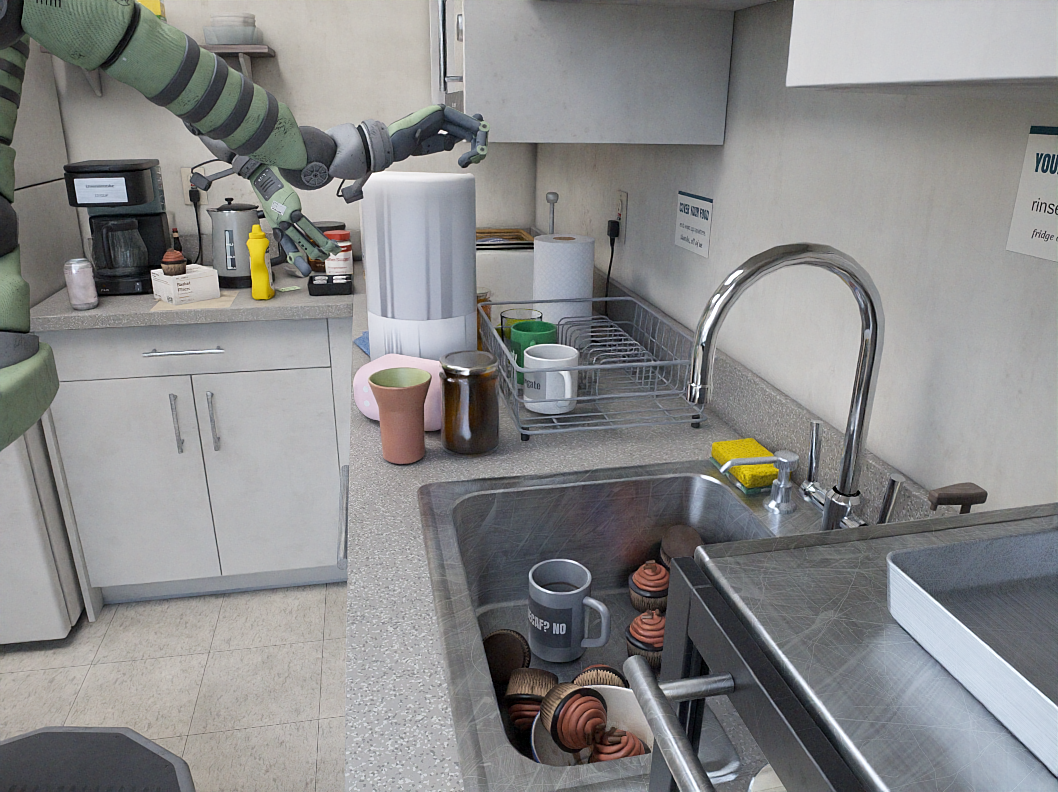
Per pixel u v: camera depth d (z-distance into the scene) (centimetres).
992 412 72.0
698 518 107.5
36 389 102.8
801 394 105.3
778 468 94.8
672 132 120.3
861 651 32.3
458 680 66.8
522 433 116.5
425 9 233.1
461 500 98.9
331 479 218.0
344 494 140.2
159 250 217.1
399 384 110.3
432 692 65.9
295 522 220.2
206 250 242.0
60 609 199.3
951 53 31.3
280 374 204.4
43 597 196.1
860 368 78.7
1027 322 67.2
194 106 79.9
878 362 77.9
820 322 99.6
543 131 116.1
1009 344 69.4
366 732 61.4
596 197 192.6
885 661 31.6
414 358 122.9
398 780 56.9
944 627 30.3
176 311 189.5
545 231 249.4
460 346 131.3
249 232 211.6
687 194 138.1
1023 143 66.2
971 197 72.7
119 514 208.2
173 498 209.9
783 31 103.2
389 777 57.2
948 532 41.7
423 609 77.0
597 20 112.1
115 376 195.3
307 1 225.4
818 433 88.9
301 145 89.1
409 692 65.8
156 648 205.3
